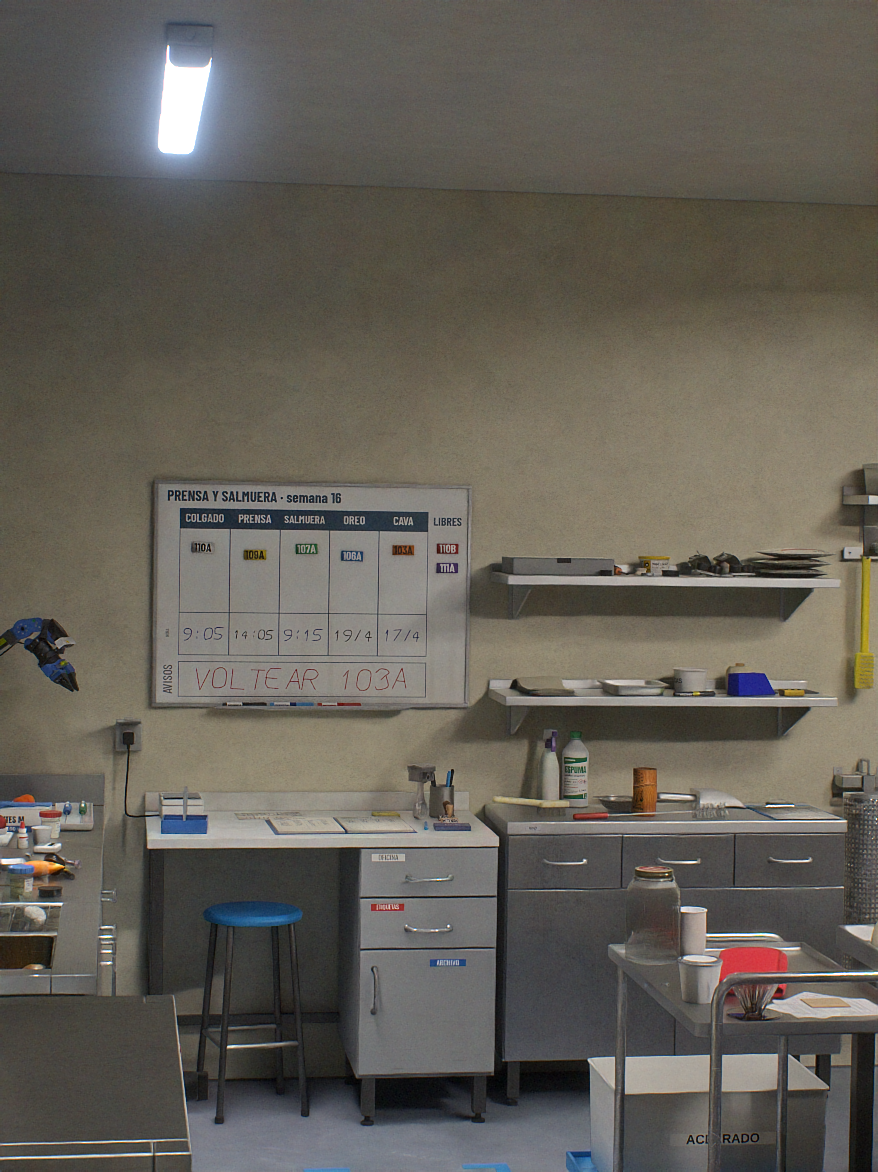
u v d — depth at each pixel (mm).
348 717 7161
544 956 6847
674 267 7266
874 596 7408
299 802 7131
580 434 7240
